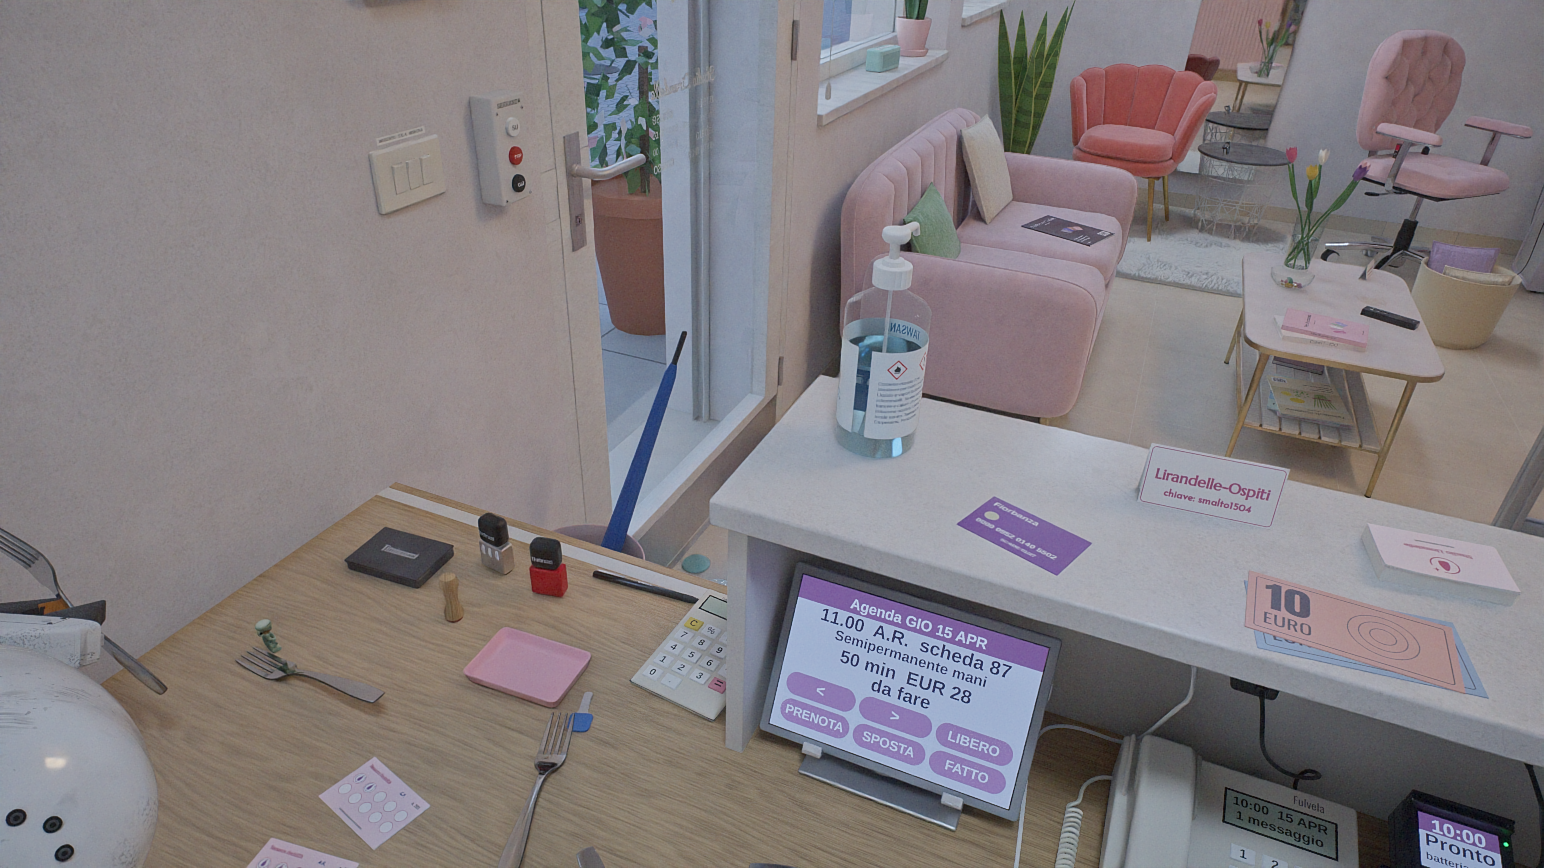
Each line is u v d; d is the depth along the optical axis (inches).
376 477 50.42
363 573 42.46
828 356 123.45
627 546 65.37
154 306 36.74
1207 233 184.73
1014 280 97.90
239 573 43.52
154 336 37.03
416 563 42.33
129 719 13.88
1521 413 125.80
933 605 32.25
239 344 40.68
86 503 36.07
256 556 44.21
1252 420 108.77
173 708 35.33
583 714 35.74
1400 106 161.05
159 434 38.20
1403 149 154.16
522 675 37.32
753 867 29.90
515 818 31.79
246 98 38.29
